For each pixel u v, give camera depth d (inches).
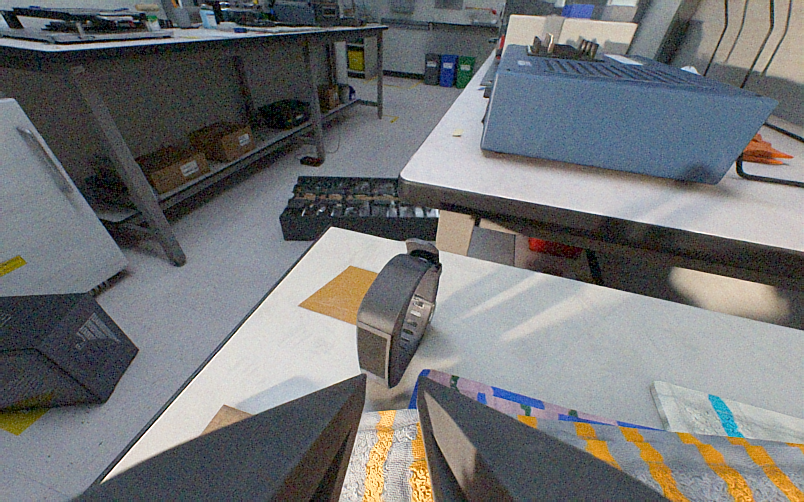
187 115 81.67
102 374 38.33
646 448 4.28
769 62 31.21
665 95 12.72
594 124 14.05
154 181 62.28
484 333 7.32
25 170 39.92
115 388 40.28
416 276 5.11
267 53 103.72
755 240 11.29
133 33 44.80
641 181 14.97
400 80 223.12
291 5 87.70
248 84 93.71
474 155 16.46
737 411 5.97
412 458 4.16
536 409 5.44
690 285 35.00
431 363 6.62
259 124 107.32
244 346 6.69
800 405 6.34
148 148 74.14
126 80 66.80
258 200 79.72
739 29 36.48
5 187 38.57
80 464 33.68
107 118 42.34
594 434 4.64
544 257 54.68
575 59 19.60
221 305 52.05
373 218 64.88
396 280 5.04
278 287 8.12
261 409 5.69
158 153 69.09
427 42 213.88
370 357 5.16
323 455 2.12
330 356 6.62
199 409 5.63
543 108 14.24
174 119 78.60
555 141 14.93
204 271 58.20
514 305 8.08
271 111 96.30
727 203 13.59
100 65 40.73
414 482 3.93
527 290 8.56
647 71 16.35
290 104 102.75
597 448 4.23
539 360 6.83
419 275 5.13
